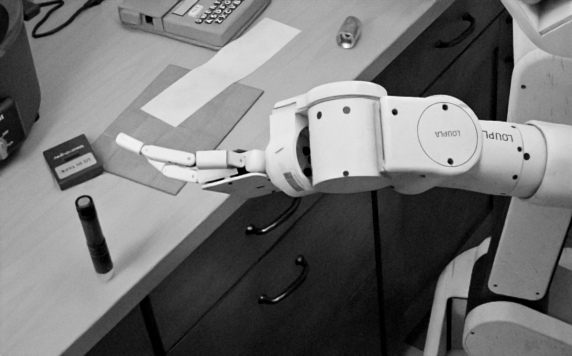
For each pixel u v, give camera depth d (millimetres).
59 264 1322
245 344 1638
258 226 1566
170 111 1553
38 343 1219
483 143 1083
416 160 1025
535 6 1133
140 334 1390
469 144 1054
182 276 1435
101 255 1270
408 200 2011
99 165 1443
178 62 1655
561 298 1846
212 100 1571
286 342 1753
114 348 1349
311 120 1057
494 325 1680
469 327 1696
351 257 1862
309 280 1754
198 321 1509
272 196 1574
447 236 2238
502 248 1630
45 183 1443
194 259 1448
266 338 1690
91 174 1441
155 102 1571
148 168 1457
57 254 1336
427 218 2116
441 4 1783
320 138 1039
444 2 1791
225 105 1561
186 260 1432
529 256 1631
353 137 1029
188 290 1458
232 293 1560
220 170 1107
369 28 1709
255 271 1597
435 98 1057
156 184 1432
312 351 1846
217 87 1595
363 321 1990
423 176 1057
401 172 1021
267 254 1613
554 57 1337
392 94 1802
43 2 1806
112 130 1524
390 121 1028
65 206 1407
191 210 1396
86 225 1239
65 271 1312
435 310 1929
